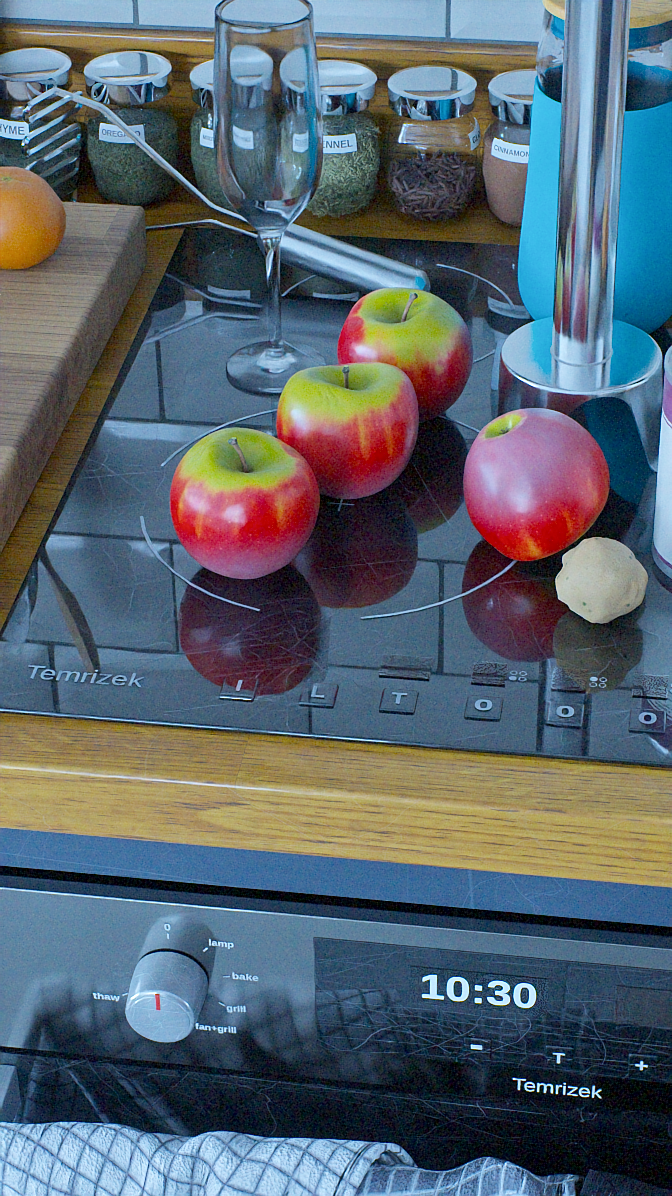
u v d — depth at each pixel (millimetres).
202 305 1464
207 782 1099
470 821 1087
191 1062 1222
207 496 1180
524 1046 1178
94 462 1317
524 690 1142
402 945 1154
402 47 1543
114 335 1443
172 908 1163
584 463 1202
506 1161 1168
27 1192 1190
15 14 1581
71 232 1454
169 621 1193
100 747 1119
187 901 1162
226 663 1164
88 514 1274
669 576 1217
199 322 1446
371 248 1522
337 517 1268
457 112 1503
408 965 1160
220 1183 1166
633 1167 1216
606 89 1190
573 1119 1203
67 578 1226
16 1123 1203
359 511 1273
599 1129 1204
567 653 1166
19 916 1182
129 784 1105
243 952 1172
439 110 1497
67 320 1363
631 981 1143
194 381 1388
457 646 1172
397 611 1197
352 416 1236
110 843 1162
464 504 1276
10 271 1413
